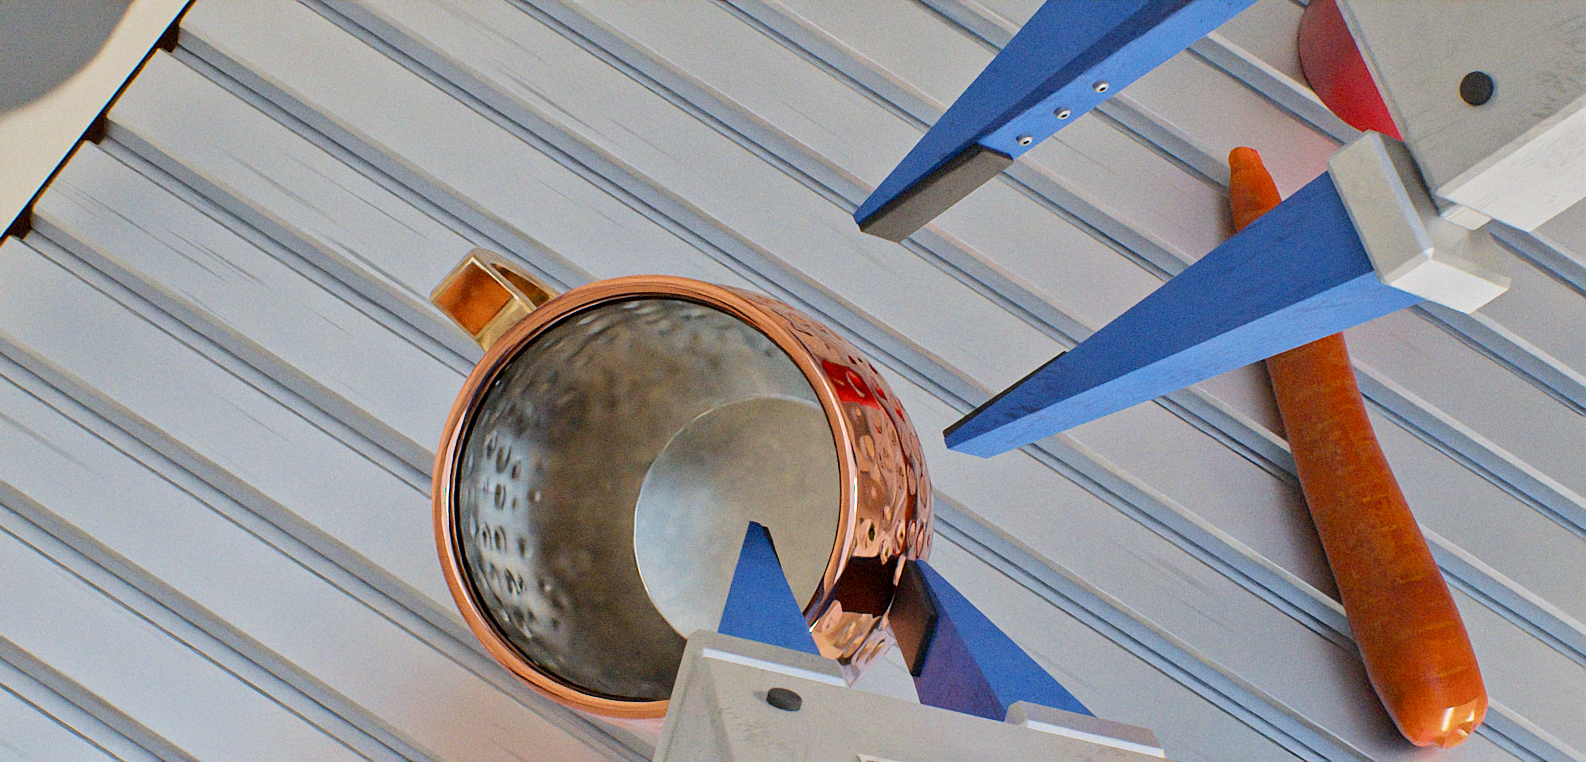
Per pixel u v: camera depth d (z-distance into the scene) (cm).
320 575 89.4
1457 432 97.7
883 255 96.1
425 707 88.5
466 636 90.1
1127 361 69.8
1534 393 98.4
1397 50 66.2
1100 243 97.5
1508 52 64.9
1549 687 94.9
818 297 95.7
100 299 91.1
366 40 96.9
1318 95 100.6
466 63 95.8
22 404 89.5
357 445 92.2
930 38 99.0
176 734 87.0
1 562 87.8
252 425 90.5
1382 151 66.4
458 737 88.4
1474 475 97.0
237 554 89.1
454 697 88.8
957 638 70.2
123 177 92.5
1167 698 92.6
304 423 90.8
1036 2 100.2
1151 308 69.6
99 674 87.2
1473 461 98.6
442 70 96.5
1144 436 95.5
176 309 92.0
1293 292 67.6
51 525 89.0
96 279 92.6
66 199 92.0
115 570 89.2
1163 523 95.9
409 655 89.0
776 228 95.7
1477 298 68.0
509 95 95.8
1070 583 93.7
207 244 92.2
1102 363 70.2
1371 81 98.4
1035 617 92.8
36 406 89.6
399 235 93.4
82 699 87.3
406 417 91.5
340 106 94.6
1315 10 99.9
